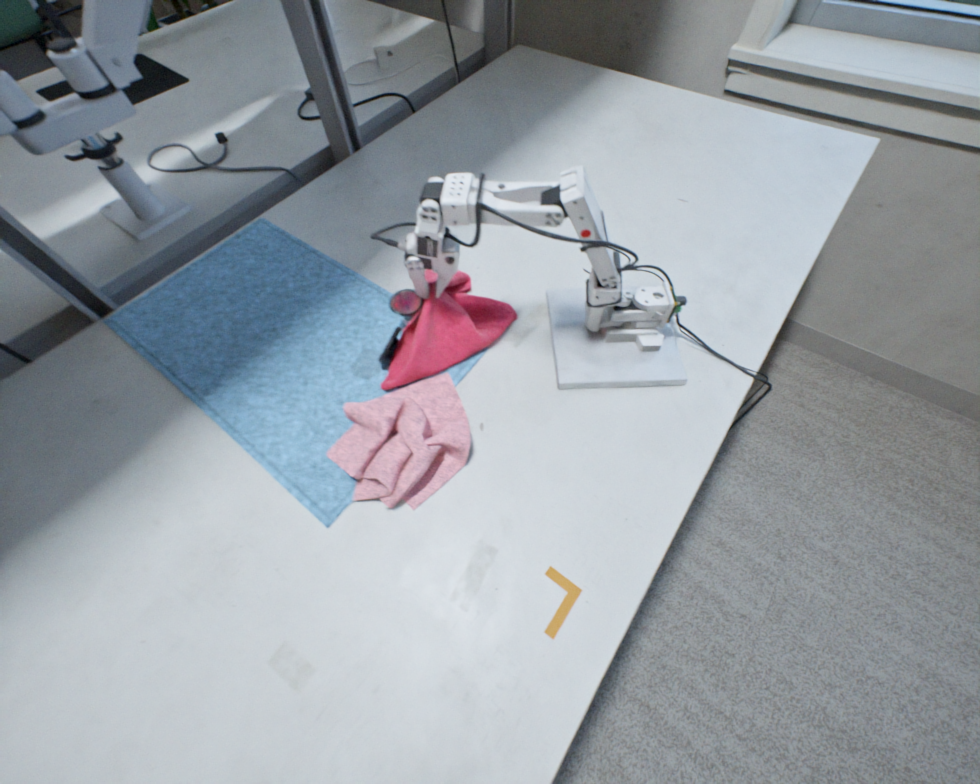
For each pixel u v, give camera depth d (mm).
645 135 952
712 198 830
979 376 1353
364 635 465
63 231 845
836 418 1471
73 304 685
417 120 1020
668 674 1112
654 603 1197
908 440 1422
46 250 628
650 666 1122
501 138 966
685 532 1293
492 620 469
